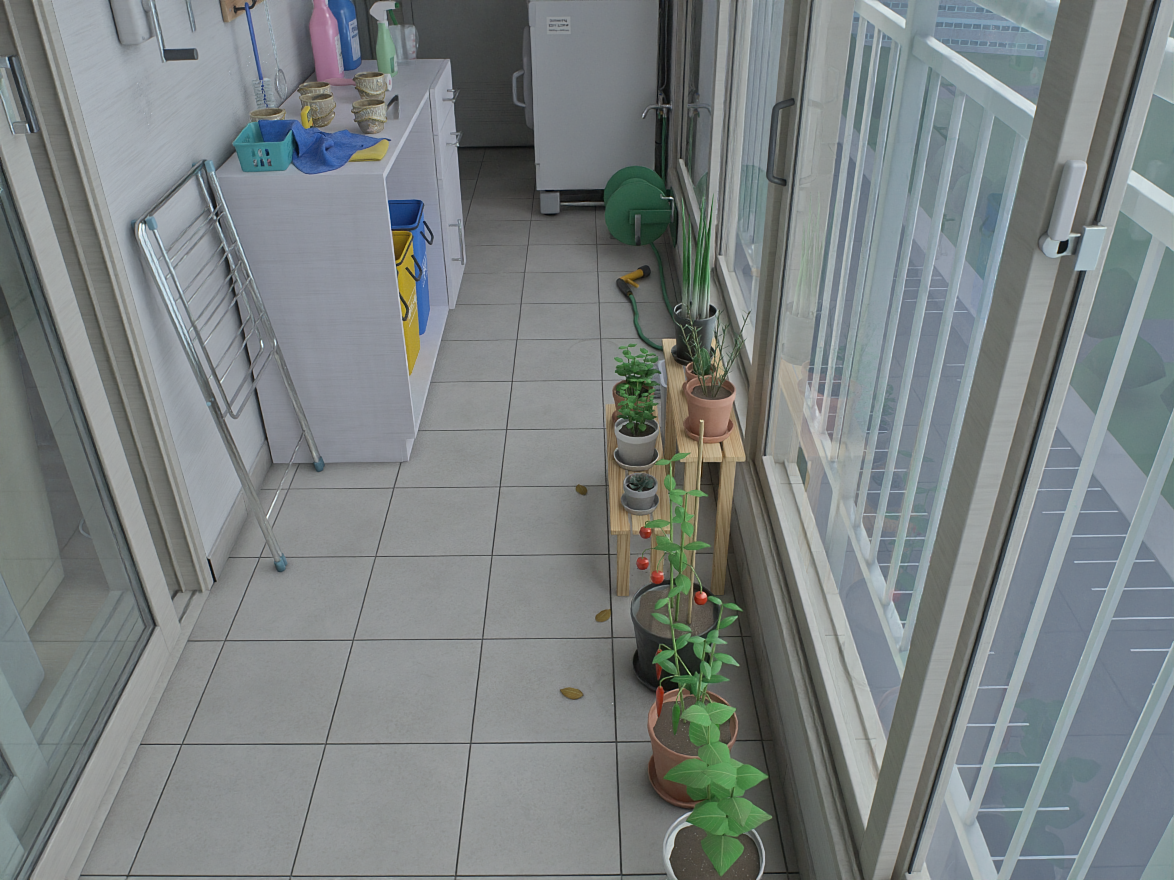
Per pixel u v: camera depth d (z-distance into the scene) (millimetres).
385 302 2600
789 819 1846
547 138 4363
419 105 2956
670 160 4315
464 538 2575
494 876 1766
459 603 2366
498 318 3669
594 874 1762
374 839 1826
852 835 1505
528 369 3336
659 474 2426
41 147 1815
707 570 2456
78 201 1872
